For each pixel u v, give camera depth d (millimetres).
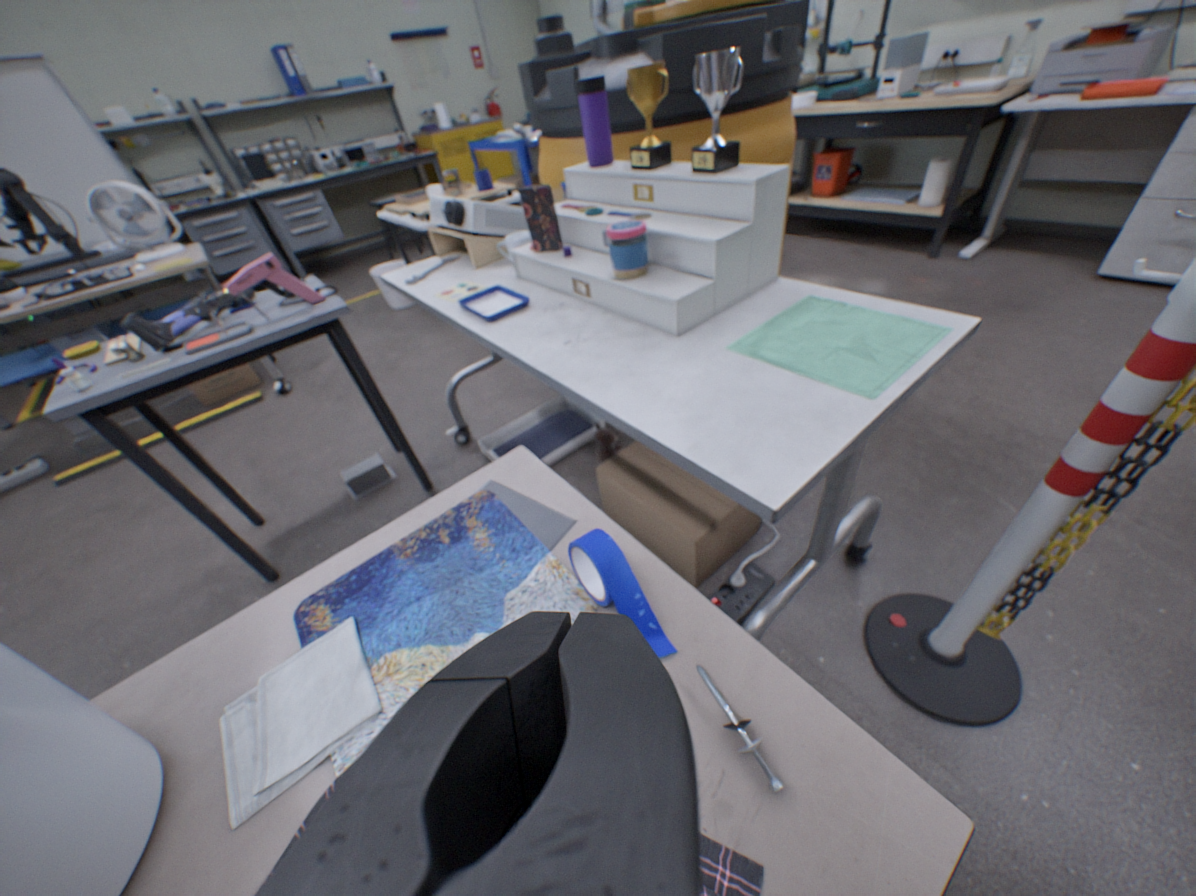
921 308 825
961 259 2601
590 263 1048
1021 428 1534
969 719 921
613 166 1132
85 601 1530
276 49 3511
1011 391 1683
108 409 1053
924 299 2306
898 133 2490
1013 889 751
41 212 2423
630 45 1306
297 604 514
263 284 1193
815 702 367
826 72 3059
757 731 357
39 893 286
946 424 1599
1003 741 900
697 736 361
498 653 114
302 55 3797
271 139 3781
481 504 591
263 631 493
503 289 1175
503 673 105
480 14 4438
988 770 870
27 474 2177
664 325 891
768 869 298
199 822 364
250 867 337
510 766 107
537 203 1084
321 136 4093
